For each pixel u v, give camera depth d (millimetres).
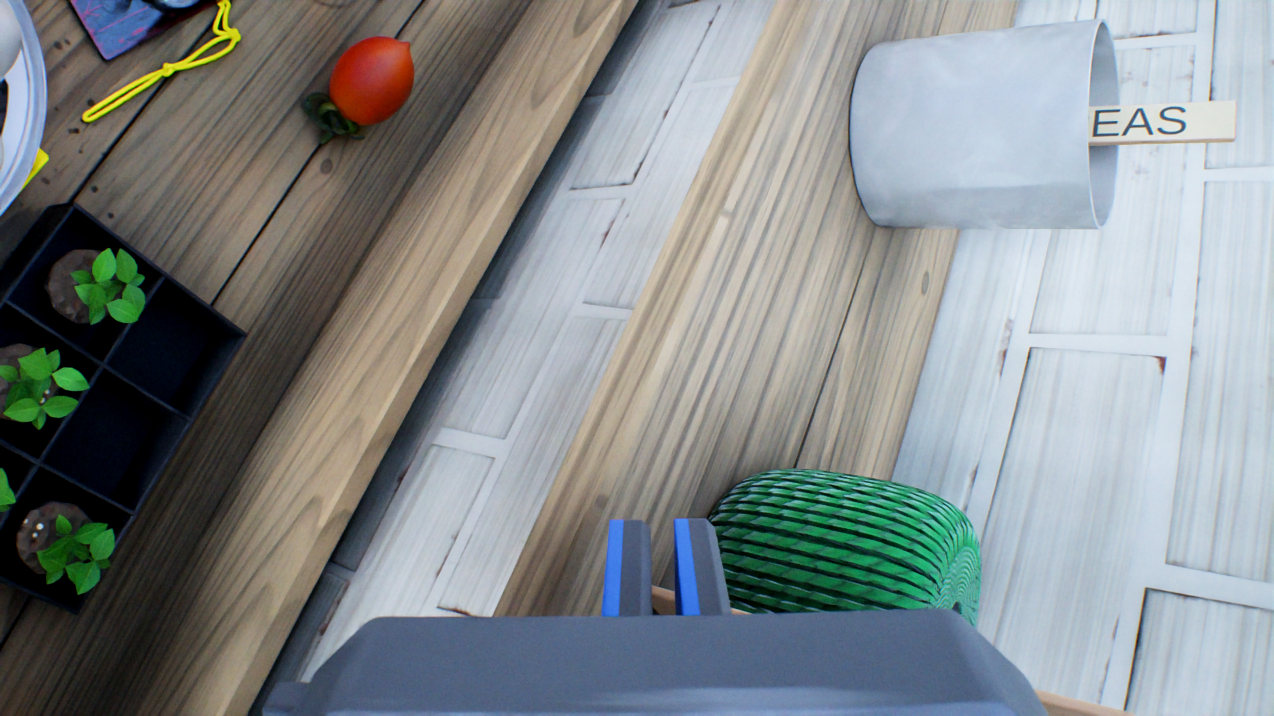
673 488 251
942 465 420
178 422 539
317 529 529
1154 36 499
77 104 502
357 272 677
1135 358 399
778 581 238
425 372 585
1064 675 342
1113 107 301
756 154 274
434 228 653
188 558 580
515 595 223
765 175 279
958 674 116
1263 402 358
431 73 717
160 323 553
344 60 607
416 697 116
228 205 588
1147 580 346
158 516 565
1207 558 337
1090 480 380
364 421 564
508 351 632
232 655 503
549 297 643
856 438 355
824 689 115
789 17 303
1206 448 361
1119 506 367
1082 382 406
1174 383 385
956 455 419
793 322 302
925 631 126
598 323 599
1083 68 275
